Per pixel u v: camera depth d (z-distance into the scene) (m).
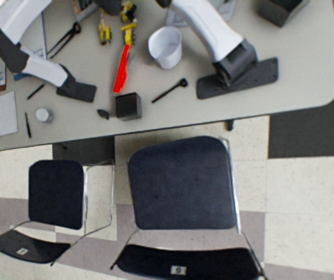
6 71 1.155
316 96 0.597
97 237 1.807
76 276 1.948
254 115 0.663
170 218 1.088
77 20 0.915
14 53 0.588
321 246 1.152
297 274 1.208
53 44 0.995
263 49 0.641
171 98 0.771
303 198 1.168
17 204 2.239
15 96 1.139
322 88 0.590
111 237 1.744
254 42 0.649
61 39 0.958
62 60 0.979
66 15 0.949
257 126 1.233
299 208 1.179
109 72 0.875
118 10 0.692
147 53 0.798
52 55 1.003
